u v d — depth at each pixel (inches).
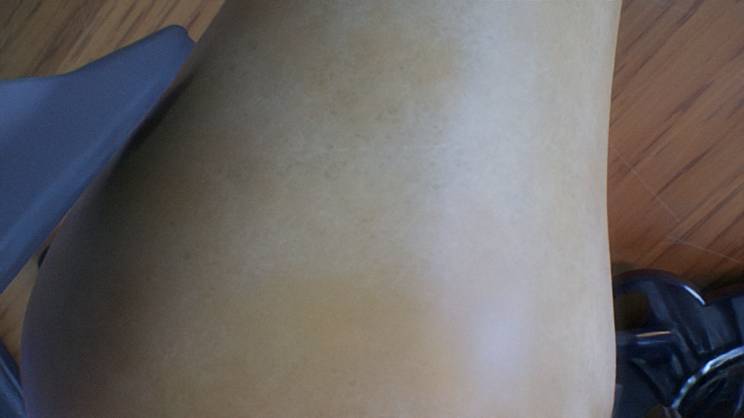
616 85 10.17
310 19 4.75
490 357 4.51
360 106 4.58
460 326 4.47
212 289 4.45
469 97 4.61
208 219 4.55
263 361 4.38
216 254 4.49
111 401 4.55
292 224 4.47
